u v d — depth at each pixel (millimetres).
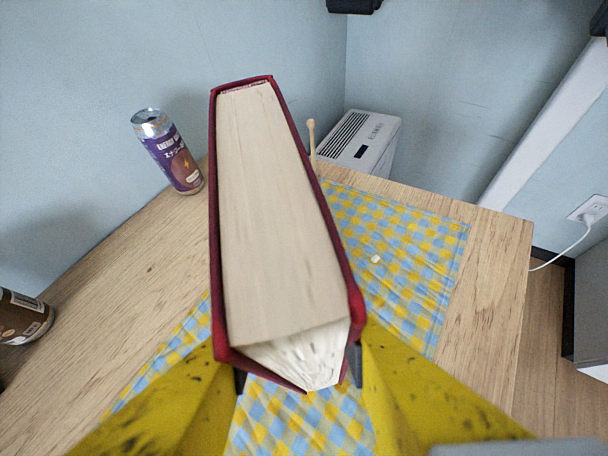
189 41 391
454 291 279
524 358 831
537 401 763
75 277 351
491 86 702
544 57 608
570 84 528
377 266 306
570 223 863
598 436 703
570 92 536
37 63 266
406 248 316
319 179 390
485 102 737
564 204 828
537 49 605
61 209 331
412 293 281
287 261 71
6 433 247
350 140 795
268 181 93
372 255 316
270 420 228
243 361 68
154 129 325
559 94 549
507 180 737
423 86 790
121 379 264
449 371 235
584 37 555
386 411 54
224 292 68
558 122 582
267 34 519
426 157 963
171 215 402
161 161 361
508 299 267
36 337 296
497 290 274
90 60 301
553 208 856
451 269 293
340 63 830
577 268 905
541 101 670
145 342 285
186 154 377
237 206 87
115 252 370
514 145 779
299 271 69
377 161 754
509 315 258
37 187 303
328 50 738
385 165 892
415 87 804
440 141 889
